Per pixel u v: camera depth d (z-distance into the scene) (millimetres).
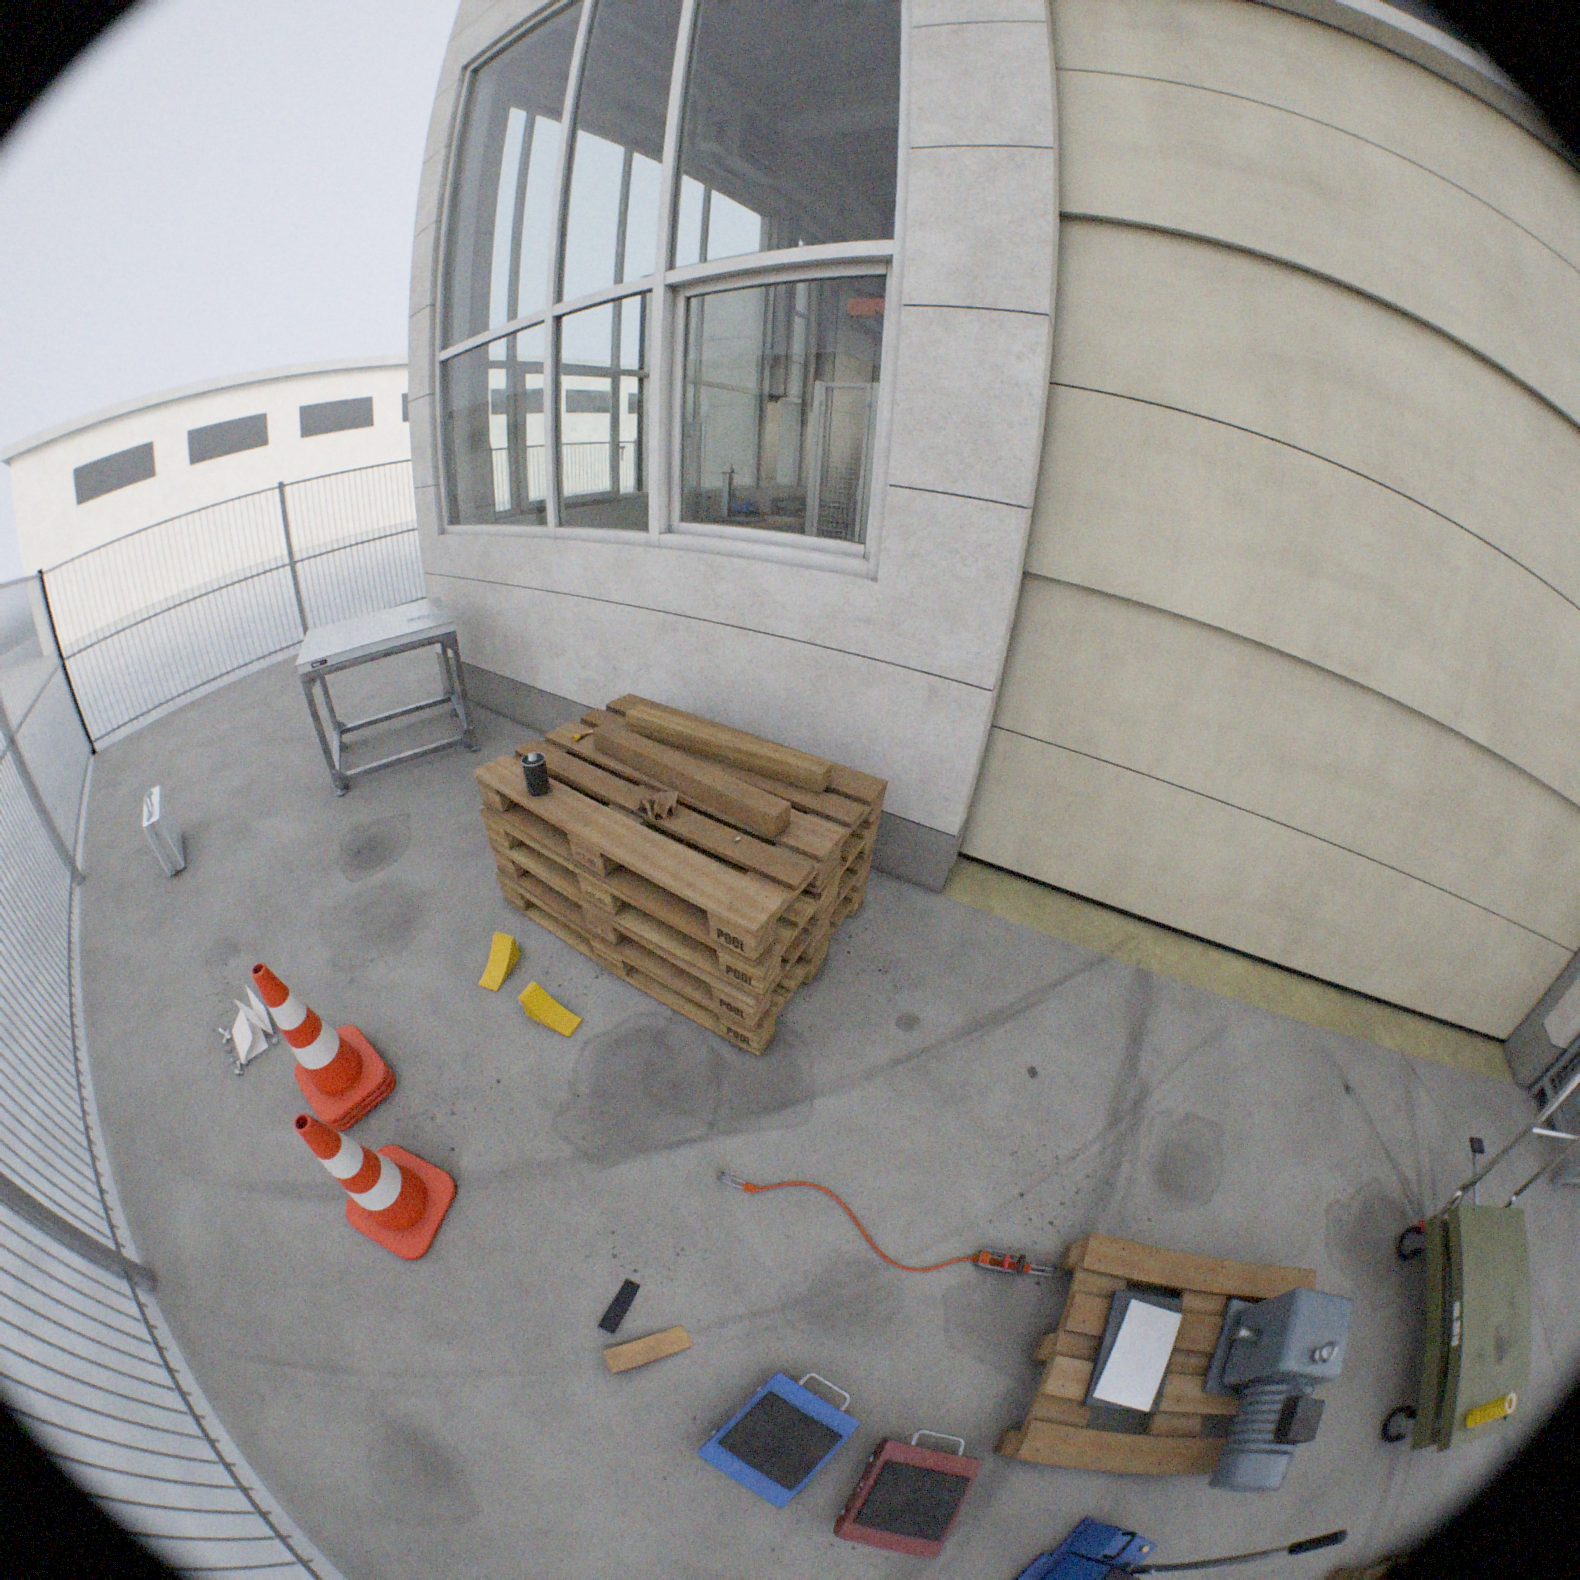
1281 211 658
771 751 1845
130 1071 930
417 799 2571
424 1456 431
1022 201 986
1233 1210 992
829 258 1382
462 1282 869
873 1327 897
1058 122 850
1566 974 714
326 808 2426
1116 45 537
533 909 2002
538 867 1797
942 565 1677
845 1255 1065
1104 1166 1217
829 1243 1094
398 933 1823
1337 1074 1284
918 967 1909
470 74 1287
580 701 2902
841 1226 1135
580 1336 822
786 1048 1613
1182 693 1662
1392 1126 1008
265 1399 354
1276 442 1103
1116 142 807
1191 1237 962
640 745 1836
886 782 1872
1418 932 1321
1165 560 1478
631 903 1549
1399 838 1306
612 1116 1365
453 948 1809
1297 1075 1334
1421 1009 1359
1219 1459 298
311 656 2200
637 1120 1365
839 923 1937
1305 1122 1166
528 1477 470
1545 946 836
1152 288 1078
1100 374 1314
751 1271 1023
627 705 2277
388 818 2414
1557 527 482
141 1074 947
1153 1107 1359
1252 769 1606
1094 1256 897
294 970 1562
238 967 1491
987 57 704
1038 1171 1235
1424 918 1292
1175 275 1013
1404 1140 936
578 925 1800
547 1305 874
